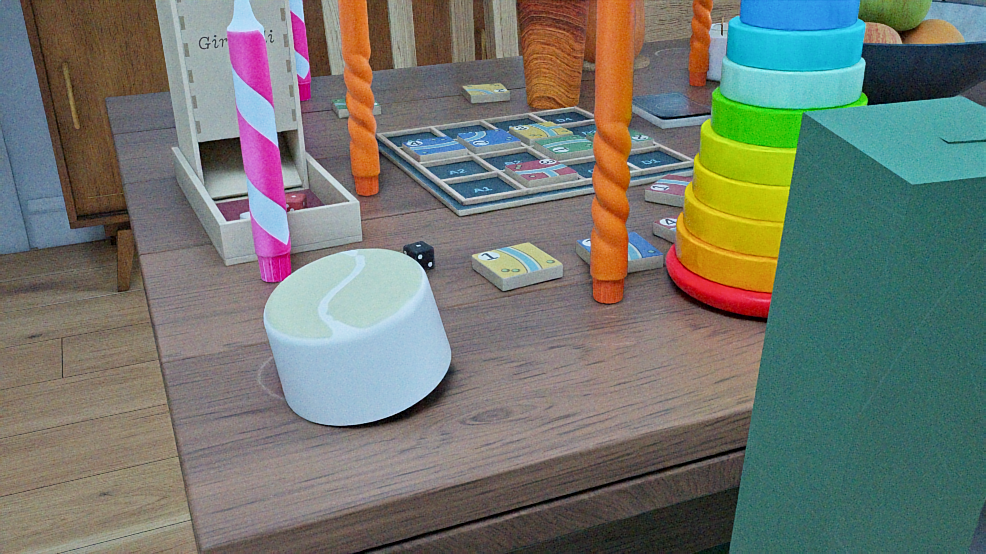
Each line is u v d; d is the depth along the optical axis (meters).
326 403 0.470
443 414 0.486
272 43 0.737
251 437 0.471
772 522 0.218
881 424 0.182
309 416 0.481
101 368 2.079
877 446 0.185
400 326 0.461
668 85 1.116
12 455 1.790
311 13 2.328
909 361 0.176
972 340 0.178
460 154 0.851
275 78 0.748
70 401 1.958
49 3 2.136
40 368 2.085
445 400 0.498
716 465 0.493
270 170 0.605
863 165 0.169
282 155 0.807
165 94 1.125
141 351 2.145
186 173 0.759
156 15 2.224
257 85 0.583
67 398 1.969
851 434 0.183
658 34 1.460
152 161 0.887
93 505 1.648
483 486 0.441
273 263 0.630
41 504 1.655
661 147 0.861
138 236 0.717
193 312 0.599
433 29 2.455
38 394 1.986
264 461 0.452
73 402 1.954
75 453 1.790
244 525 0.410
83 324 2.272
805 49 0.523
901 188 0.160
